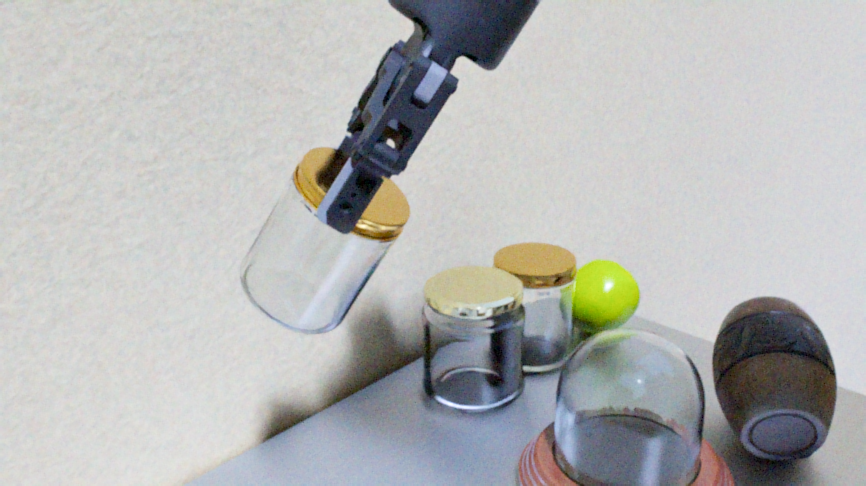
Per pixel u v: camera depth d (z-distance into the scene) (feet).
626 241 3.566
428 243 2.722
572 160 3.163
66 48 1.799
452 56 1.690
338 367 2.572
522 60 2.833
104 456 2.088
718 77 3.788
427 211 2.684
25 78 1.756
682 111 3.638
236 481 2.268
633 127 3.400
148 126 1.968
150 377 2.126
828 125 4.799
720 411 2.518
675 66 3.514
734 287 4.425
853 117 5.037
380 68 1.838
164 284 2.093
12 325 1.856
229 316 2.250
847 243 5.476
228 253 2.202
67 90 1.821
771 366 2.240
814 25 4.361
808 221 4.925
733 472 2.274
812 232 5.008
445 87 1.600
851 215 5.406
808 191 4.820
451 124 2.668
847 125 5.000
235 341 2.282
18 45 1.732
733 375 2.295
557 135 3.063
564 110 3.058
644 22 3.282
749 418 2.226
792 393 2.197
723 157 4.000
